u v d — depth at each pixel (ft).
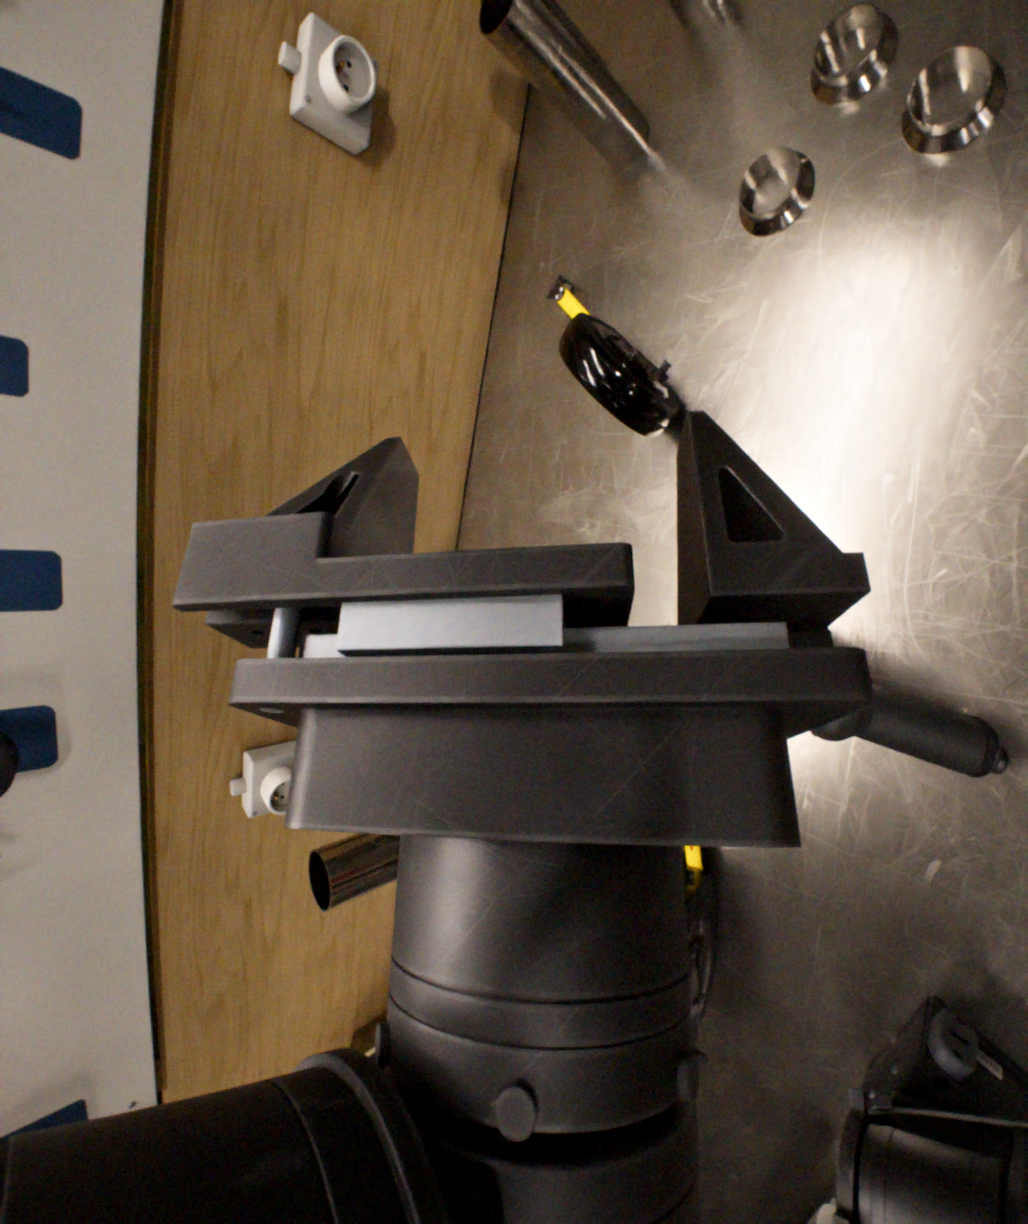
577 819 0.236
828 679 0.226
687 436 0.389
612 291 1.764
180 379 1.504
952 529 1.116
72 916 1.653
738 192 1.427
